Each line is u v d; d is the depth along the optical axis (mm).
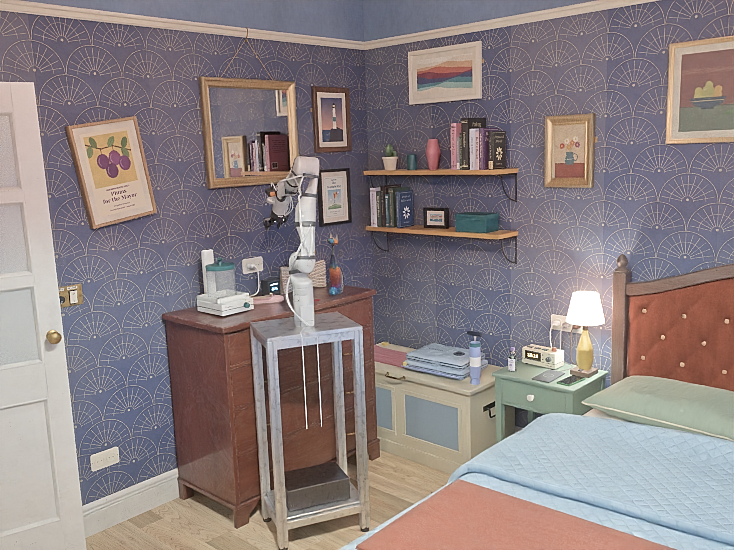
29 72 3051
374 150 4561
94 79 3256
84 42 3209
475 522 2205
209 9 3658
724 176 3189
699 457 2528
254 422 3458
